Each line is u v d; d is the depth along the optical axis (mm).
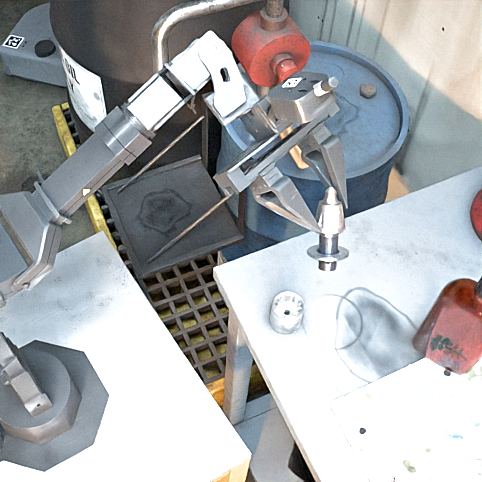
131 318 1129
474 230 1065
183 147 1677
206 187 1440
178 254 1346
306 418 888
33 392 882
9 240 696
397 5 1367
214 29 1392
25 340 1100
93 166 687
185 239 1366
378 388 912
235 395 1383
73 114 1790
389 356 940
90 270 1179
